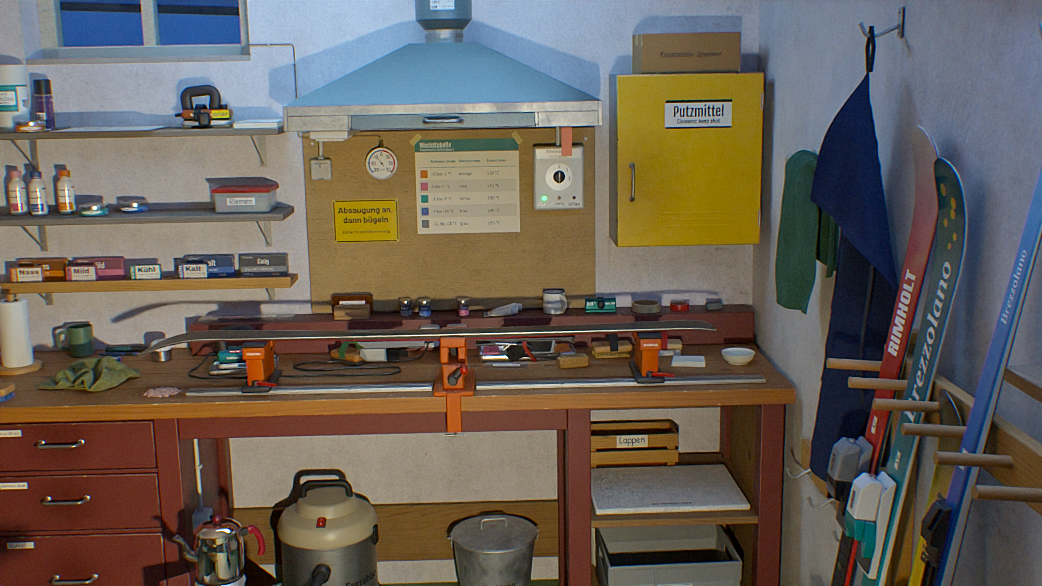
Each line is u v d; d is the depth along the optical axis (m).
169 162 3.489
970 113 1.938
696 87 3.254
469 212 3.520
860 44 2.506
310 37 3.424
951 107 2.018
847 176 2.262
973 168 1.931
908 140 2.230
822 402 2.411
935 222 2.021
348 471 3.707
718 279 3.610
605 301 3.527
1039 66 1.691
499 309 3.510
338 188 3.498
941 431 1.788
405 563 3.777
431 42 3.252
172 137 3.473
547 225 3.539
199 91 3.342
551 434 3.700
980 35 1.892
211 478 3.497
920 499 2.208
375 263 3.548
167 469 3.087
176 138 3.474
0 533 3.115
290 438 3.679
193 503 3.286
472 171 3.496
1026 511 1.764
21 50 3.409
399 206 3.514
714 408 3.697
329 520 3.385
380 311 3.601
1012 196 1.788
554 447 3.709
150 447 3.077
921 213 2.085
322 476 3.708
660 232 3.337
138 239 3.534
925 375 1.964
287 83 3.450
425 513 3.701
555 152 3.439
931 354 1.953
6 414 2.993
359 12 3.413
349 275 3.554
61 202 3.407
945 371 2.071
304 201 3.524
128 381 3.218
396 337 3.065
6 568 3.137
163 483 3.095
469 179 3.500
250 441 3.677
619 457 3.531
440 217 3.520
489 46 3.444
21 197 3.407
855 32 2.538
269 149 3.489
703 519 3.164
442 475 3.718
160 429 3.064
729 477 3.419
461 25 3.243
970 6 1.929
